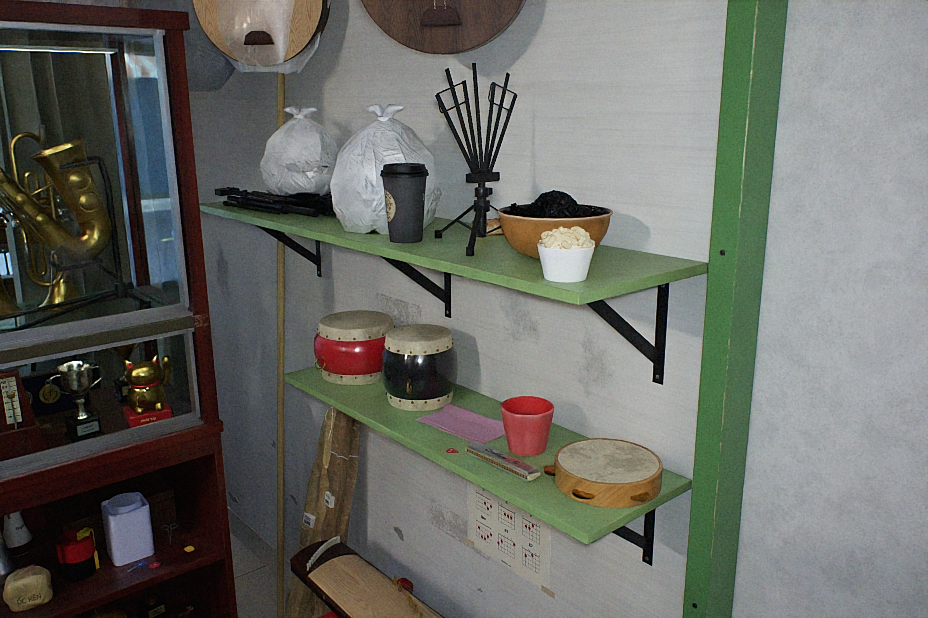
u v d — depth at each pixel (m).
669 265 1.348
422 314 2.061
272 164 2.007
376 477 2.392
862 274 1.173
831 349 1.230
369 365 1.960
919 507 1.168
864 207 1.155
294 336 2.655
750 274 1.268
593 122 1.516
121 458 1.868
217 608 2.237
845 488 1.251
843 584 1.281
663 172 1.412
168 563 2.046
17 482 1.727
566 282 1.226
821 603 1.318
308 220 1.899
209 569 2.232
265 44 2.028
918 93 1.074
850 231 1.176
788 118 1.220
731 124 1.198
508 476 1.496
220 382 3.249
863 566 1.250
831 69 1.157
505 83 1.552
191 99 2.982
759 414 1.347
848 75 1.140
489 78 1.716
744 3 1.149
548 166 1.626
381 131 1.659
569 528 1.323
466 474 1.523
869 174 1.142
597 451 1.497
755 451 1.365
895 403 1.169
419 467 2.198
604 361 1.599
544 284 1.216
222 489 2.068
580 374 1.657
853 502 1.245
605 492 1.370
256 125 2.605
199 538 2.163
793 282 1.259
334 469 2.381
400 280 2.112
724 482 1.344
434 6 1.513
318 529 2.486
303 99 2.342
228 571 2.127
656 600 1.601
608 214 1.360
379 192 1.647
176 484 2.334
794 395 1.291
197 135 2.996
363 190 1.637
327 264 2.400
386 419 1.770
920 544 1.176
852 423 1.224
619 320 1.383
